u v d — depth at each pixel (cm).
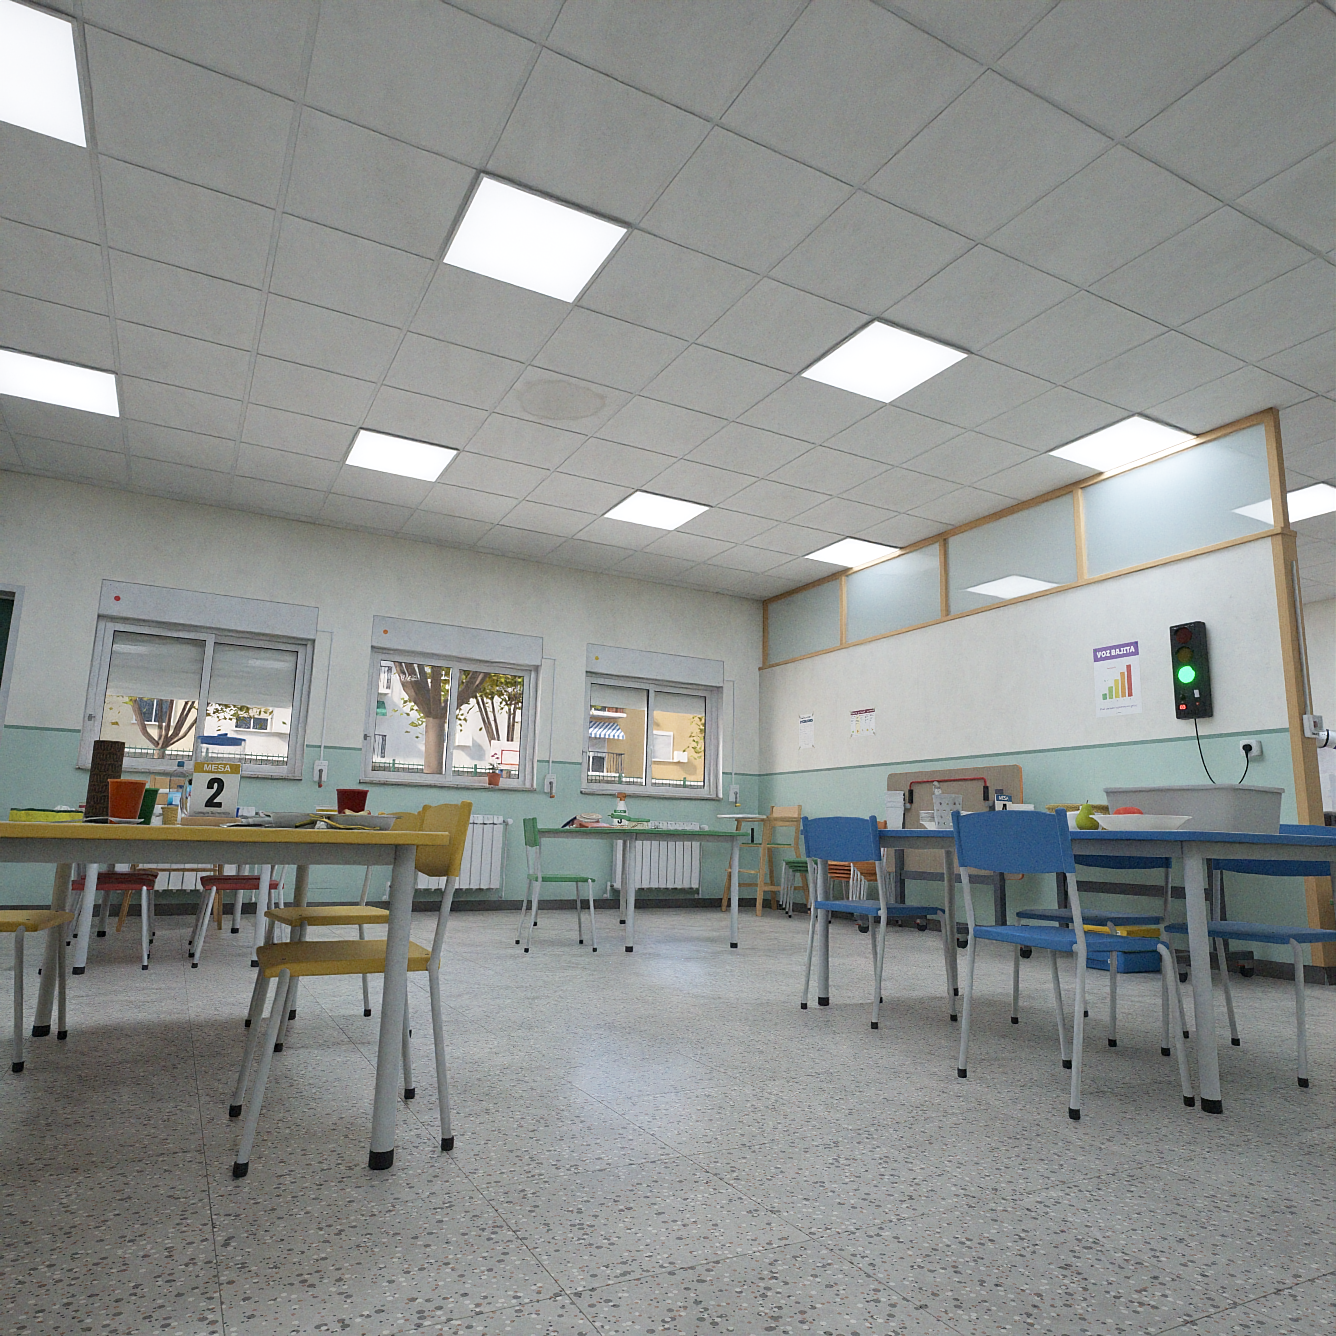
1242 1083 240.1
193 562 658.1
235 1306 115.2
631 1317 114.7
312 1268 125.5
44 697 604.1
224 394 497.4
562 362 454.3
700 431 527.0
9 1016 284.6
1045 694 584.3
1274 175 318.9
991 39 267.4
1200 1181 167.7
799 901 785.8
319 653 690.0
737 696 863.4
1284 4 254.7
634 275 382.8
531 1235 137.4
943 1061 255.0
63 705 608.4
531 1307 116.5
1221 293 385.6
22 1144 171.5
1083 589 567.7
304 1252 130.2
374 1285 121.2
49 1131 179.1
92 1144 172.3
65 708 608.7
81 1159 164.5
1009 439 527.5
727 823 838.0
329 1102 202.1
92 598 625.2
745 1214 147.1
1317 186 323.1
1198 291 384.6
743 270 377.6
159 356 459.2
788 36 268.0
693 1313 116.1
